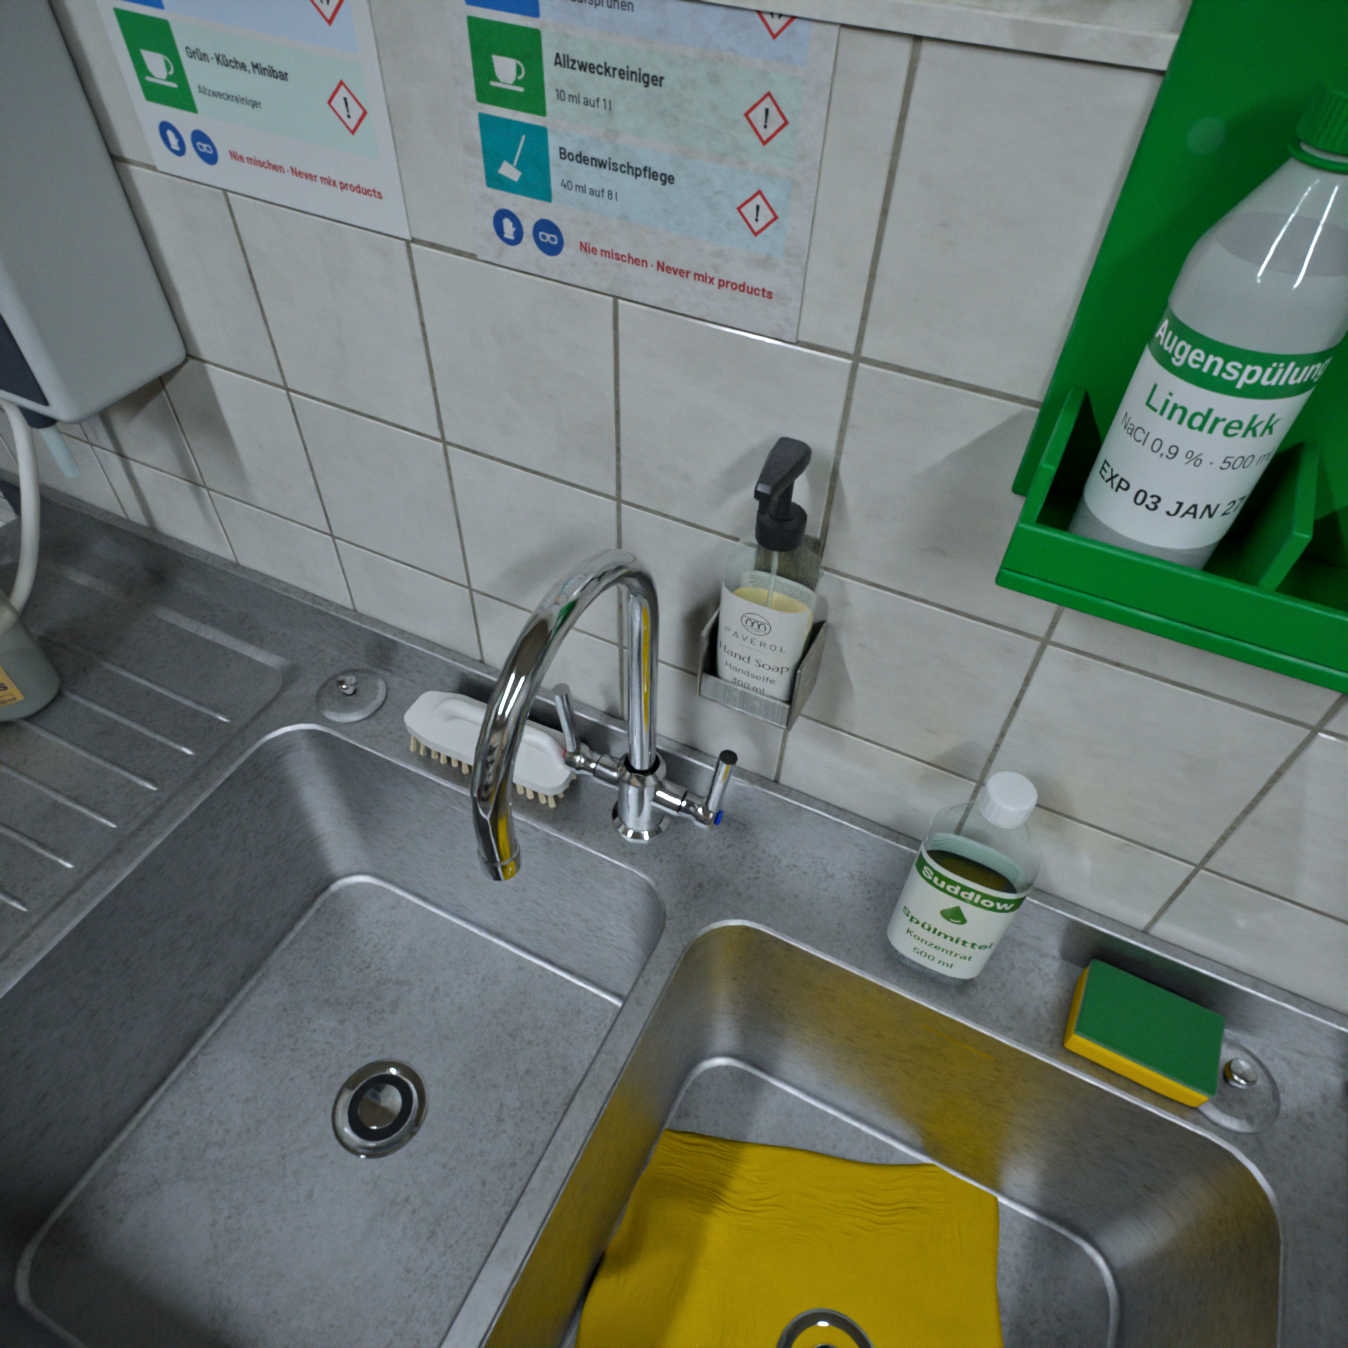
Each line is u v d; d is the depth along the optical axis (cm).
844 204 47.1
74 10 60.9
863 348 51.6
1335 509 45.5
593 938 94.0
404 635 91.7
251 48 56.5
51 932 77.2
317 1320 81.4
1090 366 46.1
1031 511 44.3
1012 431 50.9
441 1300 82.4
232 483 89.0
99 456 96.7
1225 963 71.1
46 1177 84.2
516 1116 92.3
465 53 50.7
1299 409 38.9
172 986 90.5
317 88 56.2
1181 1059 68.6
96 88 64.4
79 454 98.3
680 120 47.8
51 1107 82.1
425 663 91.8
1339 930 63.9
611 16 46.1
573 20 47.0
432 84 52.9
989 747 67.2
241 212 65.8
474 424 69.1
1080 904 74.0
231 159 62.8
